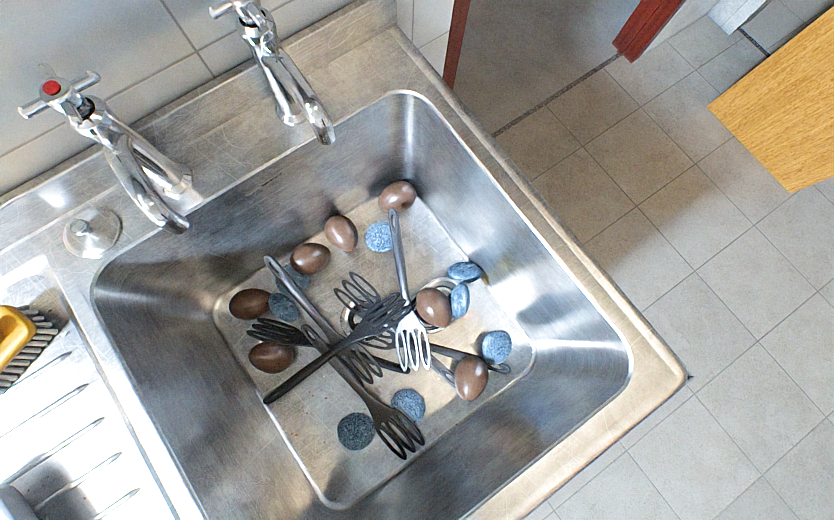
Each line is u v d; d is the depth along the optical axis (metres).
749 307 1.379
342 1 0.501
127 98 0.438
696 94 1.577
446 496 0.493
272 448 0.642
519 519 0.422
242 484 0.513
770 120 1.398
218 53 0.458
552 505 1.231
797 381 1.323
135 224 0.498
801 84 1.265
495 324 0.751
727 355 1.341
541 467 0.436
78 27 0.354
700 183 1.487
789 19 1.664
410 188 0.756
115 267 0.504
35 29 0.336
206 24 0.421
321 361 0.679
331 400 0.717
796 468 1.260
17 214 0.459
